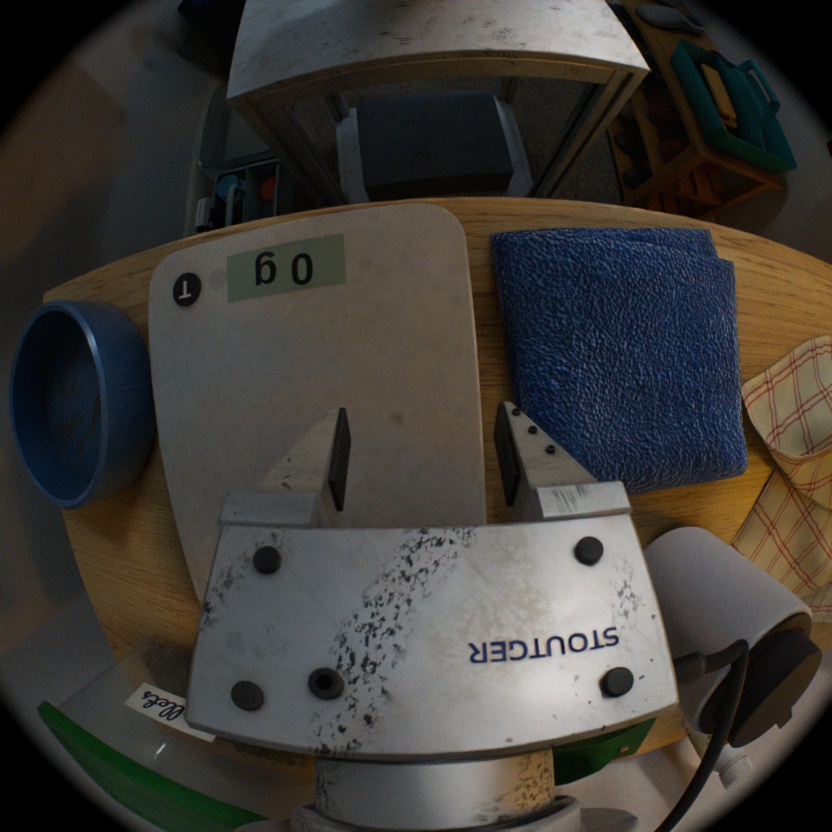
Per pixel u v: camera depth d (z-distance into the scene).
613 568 0.074
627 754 0.230
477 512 0.187
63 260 0.502
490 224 0.186
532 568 0.076
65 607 0.463
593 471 0.176
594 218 0.181
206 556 0.199
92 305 0.176
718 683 0.095
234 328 0.182
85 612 0.471
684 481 0.181
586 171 0.939
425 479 0.186
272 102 0.321
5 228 0.321
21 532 0.398
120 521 0.222
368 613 0.070
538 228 0.184
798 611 0.090
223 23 0.583
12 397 0.169
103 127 0.490
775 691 0.070
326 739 0.051
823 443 0.168
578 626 0.066
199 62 0.748
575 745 0.182
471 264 0.189
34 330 0.168
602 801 0.199
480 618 0.069
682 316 0.171
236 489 0.192
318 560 0.078
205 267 0.178
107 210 0.601
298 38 0.273
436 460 0.184
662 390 0.180
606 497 0.099
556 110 0.914
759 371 0.185
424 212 0.170
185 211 0.918
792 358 0.180
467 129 0.717
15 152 0.266
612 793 0.205
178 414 0.189
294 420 0.186
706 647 0.112
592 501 0.099
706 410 0.175
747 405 0.179
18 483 0.410
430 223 0.170
